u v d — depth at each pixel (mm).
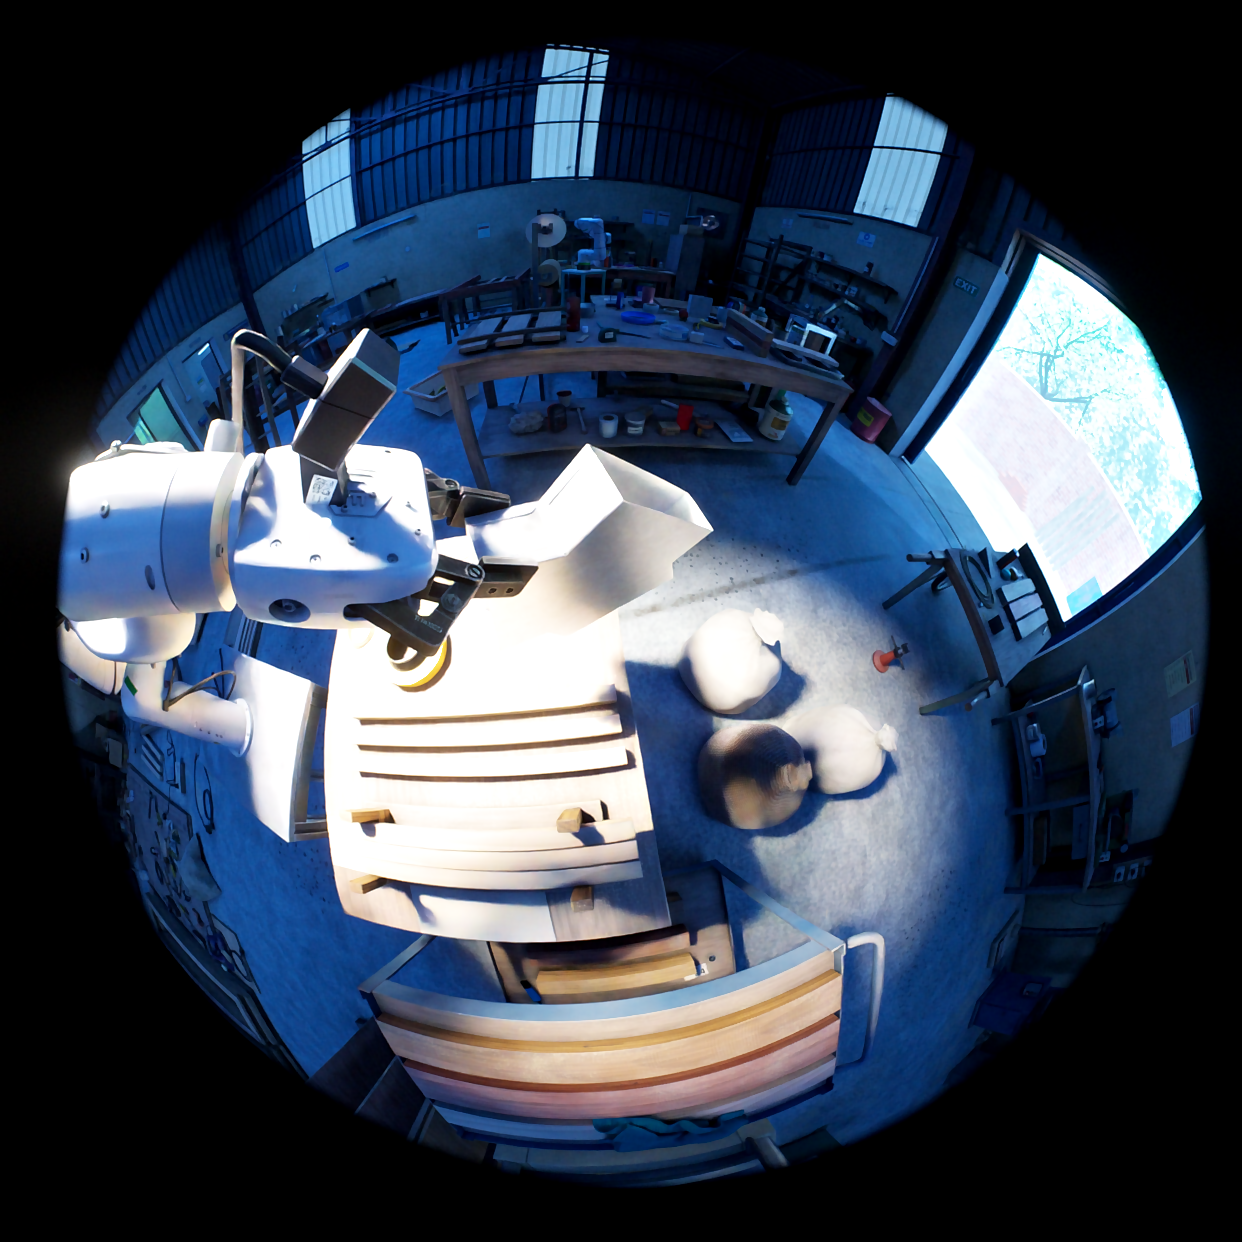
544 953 590
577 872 303
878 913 789
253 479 68
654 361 1107
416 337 3132
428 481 168
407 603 154
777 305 2687
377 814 304
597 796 414
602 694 460
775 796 712
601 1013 217
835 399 1292
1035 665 1155
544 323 1049
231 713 271
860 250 1483
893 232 962
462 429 1216
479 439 1509
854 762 787
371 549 107
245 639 982
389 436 1852
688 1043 173
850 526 1815
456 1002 193
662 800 1049
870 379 2190
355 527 104
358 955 494
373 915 250
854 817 1031
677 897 738
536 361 1021
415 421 1943
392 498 126
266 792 271
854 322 2177
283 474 81
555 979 549
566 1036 186
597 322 1175
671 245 2405
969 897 709
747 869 936
